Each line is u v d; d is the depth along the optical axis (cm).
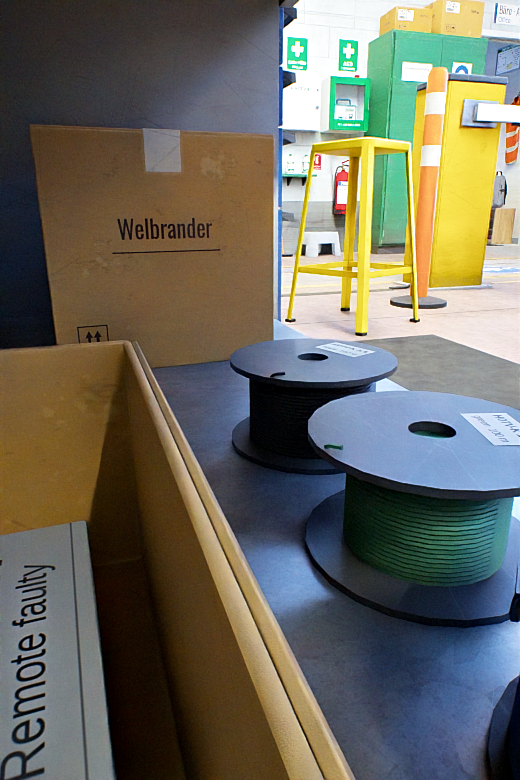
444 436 33.4
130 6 102.5
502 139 677.3
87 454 30.3
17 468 29.3
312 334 194.7
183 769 20.7
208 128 113.1
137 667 25.4
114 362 29.2
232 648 9.4
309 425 33.5
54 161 62.9
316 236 505.0
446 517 29.1
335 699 24.1
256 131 116.2
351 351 50.7
